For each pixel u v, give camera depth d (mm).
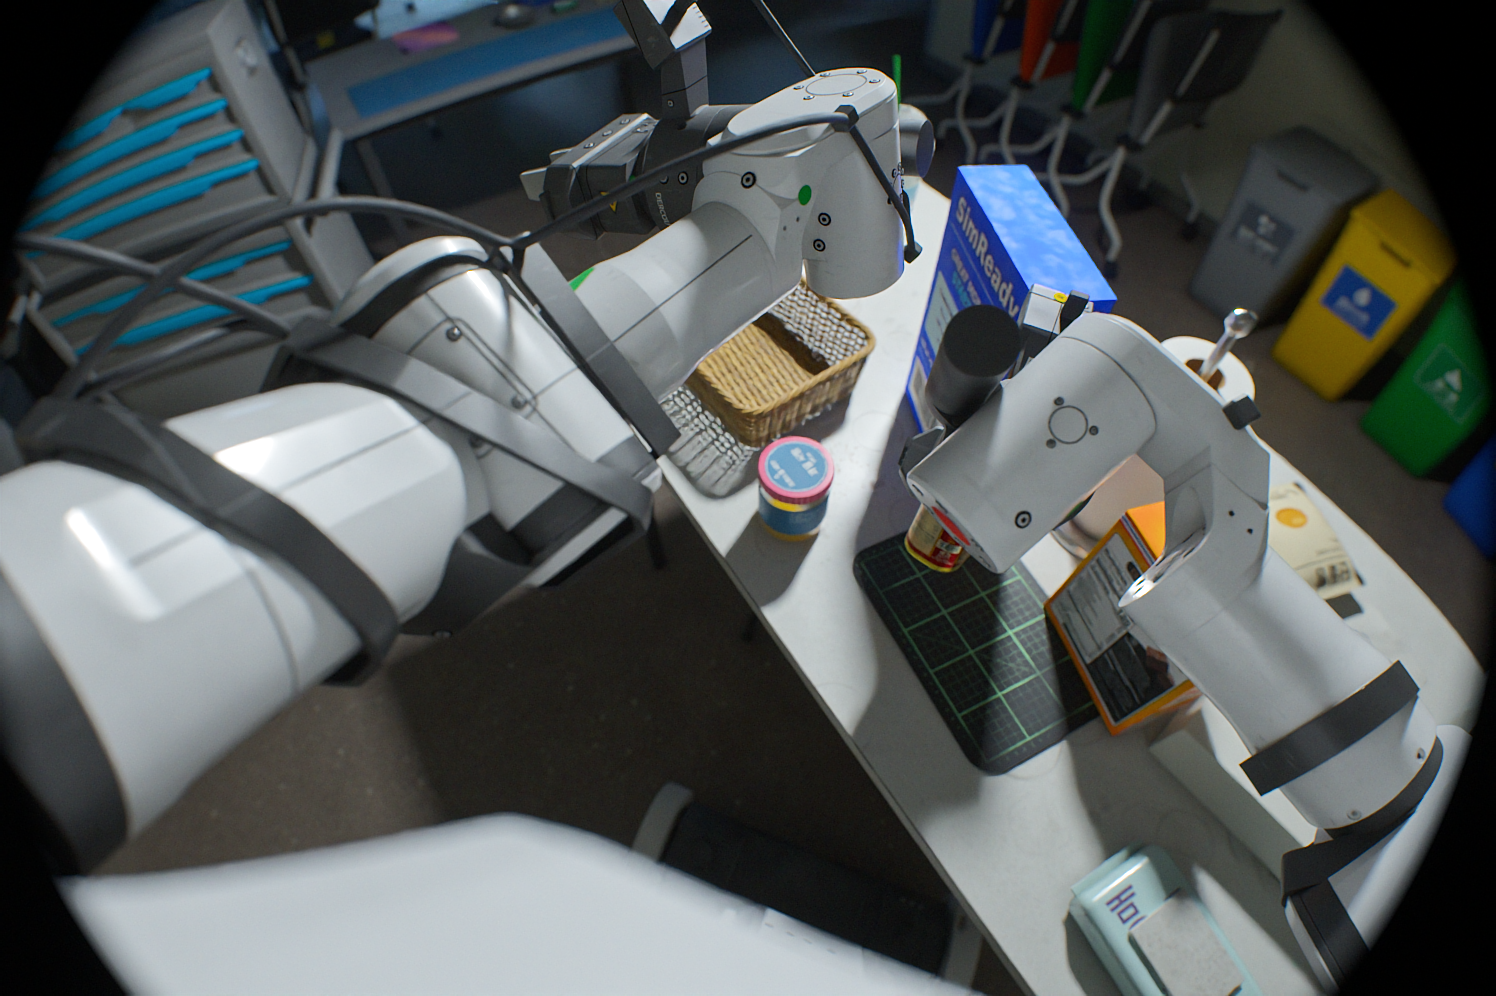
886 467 821
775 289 347
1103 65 1875
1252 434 263
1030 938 543
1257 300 1885
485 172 2594
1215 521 257
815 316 897
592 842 1268
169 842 1254
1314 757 230
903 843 1251
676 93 391
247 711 151
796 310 921
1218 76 1658
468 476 230
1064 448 282
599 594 1559
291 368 218
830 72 366
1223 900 545
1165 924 498
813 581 738
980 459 291
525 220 2390
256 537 151
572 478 241
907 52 3122
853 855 1243
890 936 987
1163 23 1598
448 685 1447
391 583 196
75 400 150
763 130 252
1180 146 2193
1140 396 279
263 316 201
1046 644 687
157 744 125
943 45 2860
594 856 72
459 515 225
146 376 1336
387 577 193
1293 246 1703
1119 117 2339
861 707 661
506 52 1589
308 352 210
